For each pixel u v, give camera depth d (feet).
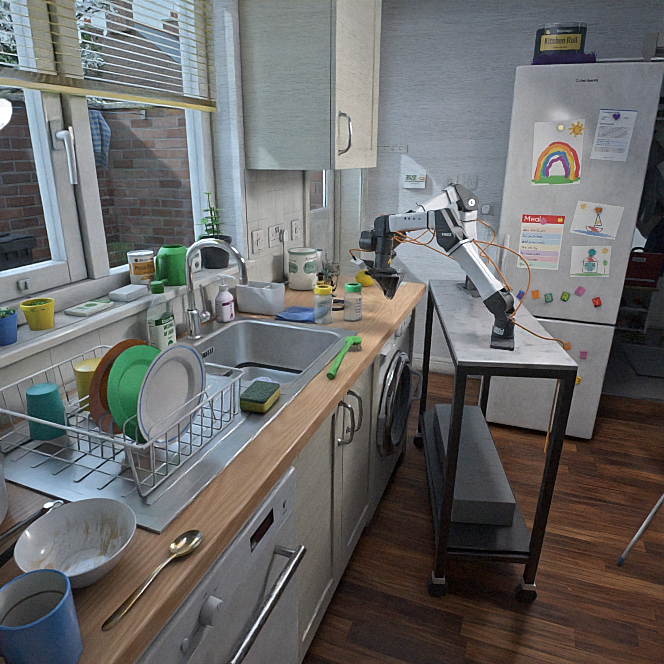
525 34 8.787
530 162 7.464
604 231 7.391
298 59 5.359
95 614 2.006
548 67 6.985
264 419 3.504
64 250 4.258
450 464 4.953
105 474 2.898
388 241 5.635
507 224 7.865
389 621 5.275
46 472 2.906
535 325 5.527
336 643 5.027
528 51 8.855
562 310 7.973
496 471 6.106
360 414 4.695
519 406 8.744
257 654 3.232
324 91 5.369
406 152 10.160
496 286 4.963
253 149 5.883
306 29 5.227
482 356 4.661
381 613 5.371
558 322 8.058
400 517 6.835
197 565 2.297
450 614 5.356
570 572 5.896
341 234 10.773
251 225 6.298
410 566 6.004
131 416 2.998
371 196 10.758
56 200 4.112
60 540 2.296
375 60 6.455
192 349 3.120
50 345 3.600
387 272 5.801
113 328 4.305
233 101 5.644
